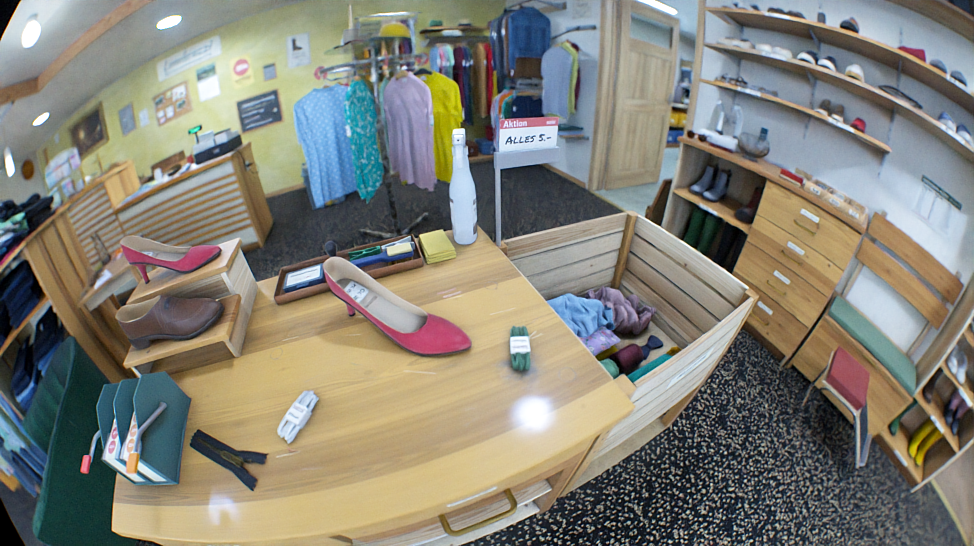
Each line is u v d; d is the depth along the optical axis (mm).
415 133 1575
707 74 1534
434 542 687
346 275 491
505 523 746
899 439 497
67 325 410
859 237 716
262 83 2601
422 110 1439
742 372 1237
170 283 381
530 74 2960
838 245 827
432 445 335
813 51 743
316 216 2756
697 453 950
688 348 493
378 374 419
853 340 799
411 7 2893
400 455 320
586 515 822
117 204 1305
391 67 3258
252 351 431
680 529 716
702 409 1113
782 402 1043
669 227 1922
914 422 462
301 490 263
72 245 578
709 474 865
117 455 139
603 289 1011
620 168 3070
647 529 744
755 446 907
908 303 626
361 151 1487
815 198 889
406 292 572
